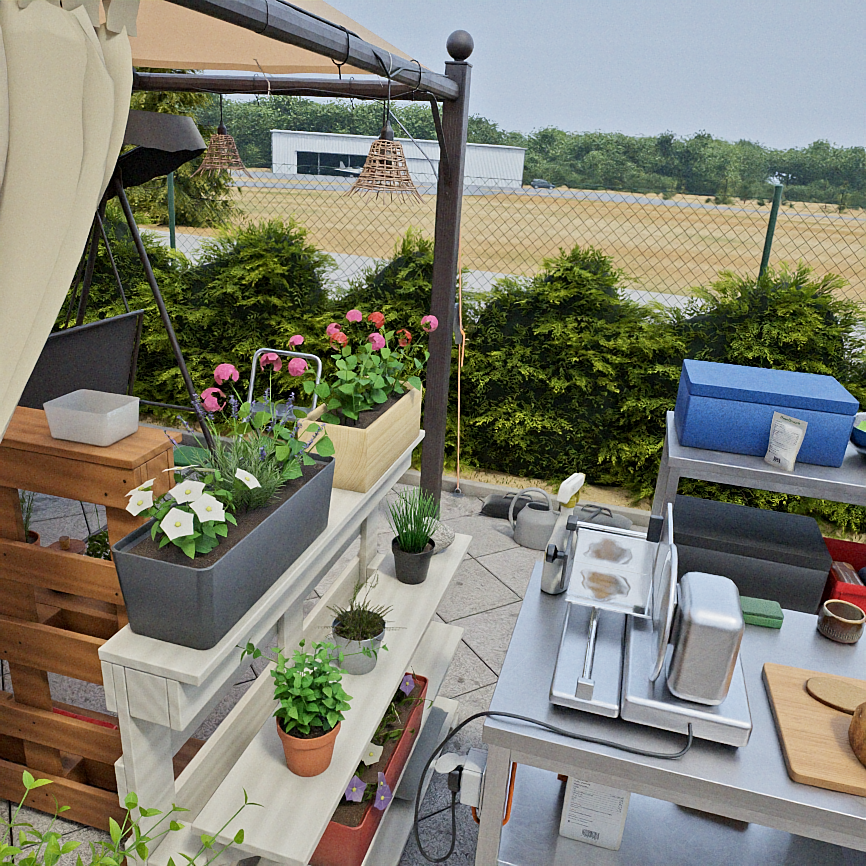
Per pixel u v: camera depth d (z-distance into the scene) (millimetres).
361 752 1407
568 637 1435
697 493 4222
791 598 2842
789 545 2854
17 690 1872
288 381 4689
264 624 1394
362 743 1425
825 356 3856
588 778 1252
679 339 3979
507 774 1295
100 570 1628
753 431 2756
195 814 1497
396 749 1654
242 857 1276
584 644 1416
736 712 1221
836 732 1260
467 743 2385
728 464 2694
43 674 1837
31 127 1014
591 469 4345
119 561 1129
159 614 1151
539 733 1246
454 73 2883
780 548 2825
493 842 1356
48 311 1002
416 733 1881
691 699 1222
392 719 1712
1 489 1653
